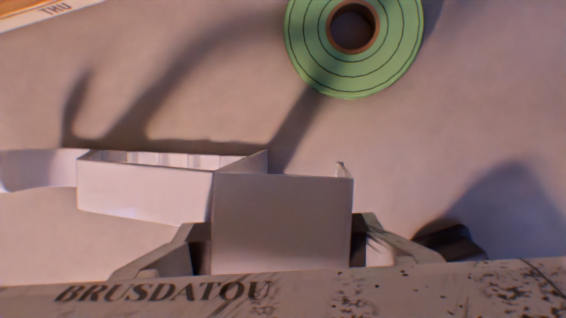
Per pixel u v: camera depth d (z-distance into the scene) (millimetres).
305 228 104
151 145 218
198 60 210
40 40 220
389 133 201
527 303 66
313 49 188
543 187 195
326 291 73
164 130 216
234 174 104
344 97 190
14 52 223
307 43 188
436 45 194
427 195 202
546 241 197
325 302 70
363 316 66
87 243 230
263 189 104
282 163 210
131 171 151
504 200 198
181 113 214
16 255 237
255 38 205
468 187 199
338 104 203
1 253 238
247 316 68
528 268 76
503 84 192
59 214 230
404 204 204
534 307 65
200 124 213
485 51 191
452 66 194
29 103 225
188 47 210
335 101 203
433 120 198
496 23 189
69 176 220
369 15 188
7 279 240
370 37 197
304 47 188
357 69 186
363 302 70
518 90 191
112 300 75
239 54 207
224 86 209
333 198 102
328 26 185
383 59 184
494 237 200
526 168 195
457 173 199
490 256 202
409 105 199
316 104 204
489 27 190
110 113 219
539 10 186
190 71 211
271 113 208
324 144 206
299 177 102
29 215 233
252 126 210
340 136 205
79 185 164
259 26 204
